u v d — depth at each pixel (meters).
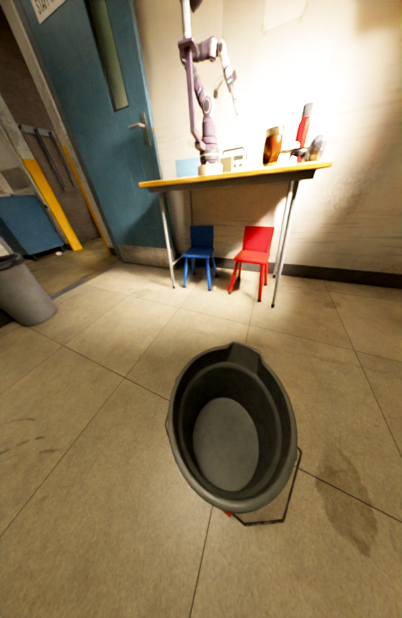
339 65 0.762
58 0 0.901
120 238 1.796
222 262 1.636
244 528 0.403
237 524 0.409
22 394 0.729
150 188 0.944
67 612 0.337
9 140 1.869
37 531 0.423
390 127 0.800
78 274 1.829
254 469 0.480
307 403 0.616
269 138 0.620
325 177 0.992
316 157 0.637
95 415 0.637
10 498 0.474
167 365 0.794
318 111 0.862
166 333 0.972
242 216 1.313
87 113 1.183
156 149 1.142
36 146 2.286
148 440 0.560
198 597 0.339
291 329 0.924
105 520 0.429
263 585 0.345
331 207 1.059
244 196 1.227
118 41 0.898
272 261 1.422
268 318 1.012
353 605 0.322
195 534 0.401
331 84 0.799
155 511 0.435
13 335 1.062
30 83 2.133
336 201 1.033
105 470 0.507
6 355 0.925
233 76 0.701
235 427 0.566
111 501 0.455
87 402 0.679
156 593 0.346
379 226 1.017
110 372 0.786
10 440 0.590
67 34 0.971
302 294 1.193
